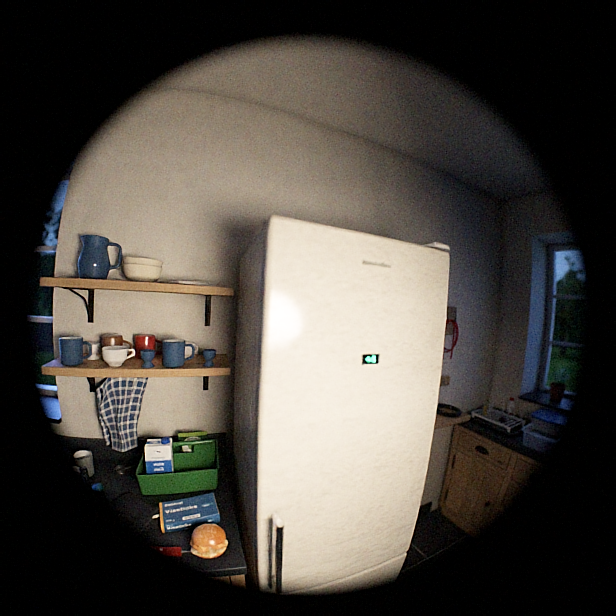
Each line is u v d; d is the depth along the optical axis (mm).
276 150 1166
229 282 1125
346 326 632
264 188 1158
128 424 939
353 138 1322
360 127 1249
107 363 783
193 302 1073
